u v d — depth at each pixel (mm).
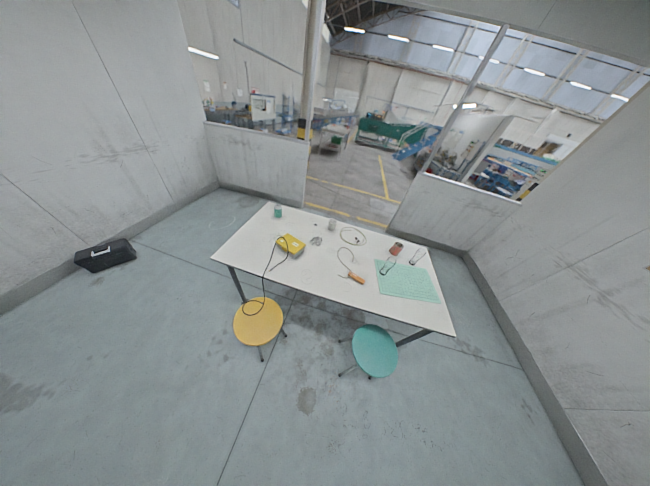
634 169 1089
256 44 6458
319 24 1366
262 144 2278
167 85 1686
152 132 1707
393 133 8231
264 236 1178
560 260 1404
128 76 1368
